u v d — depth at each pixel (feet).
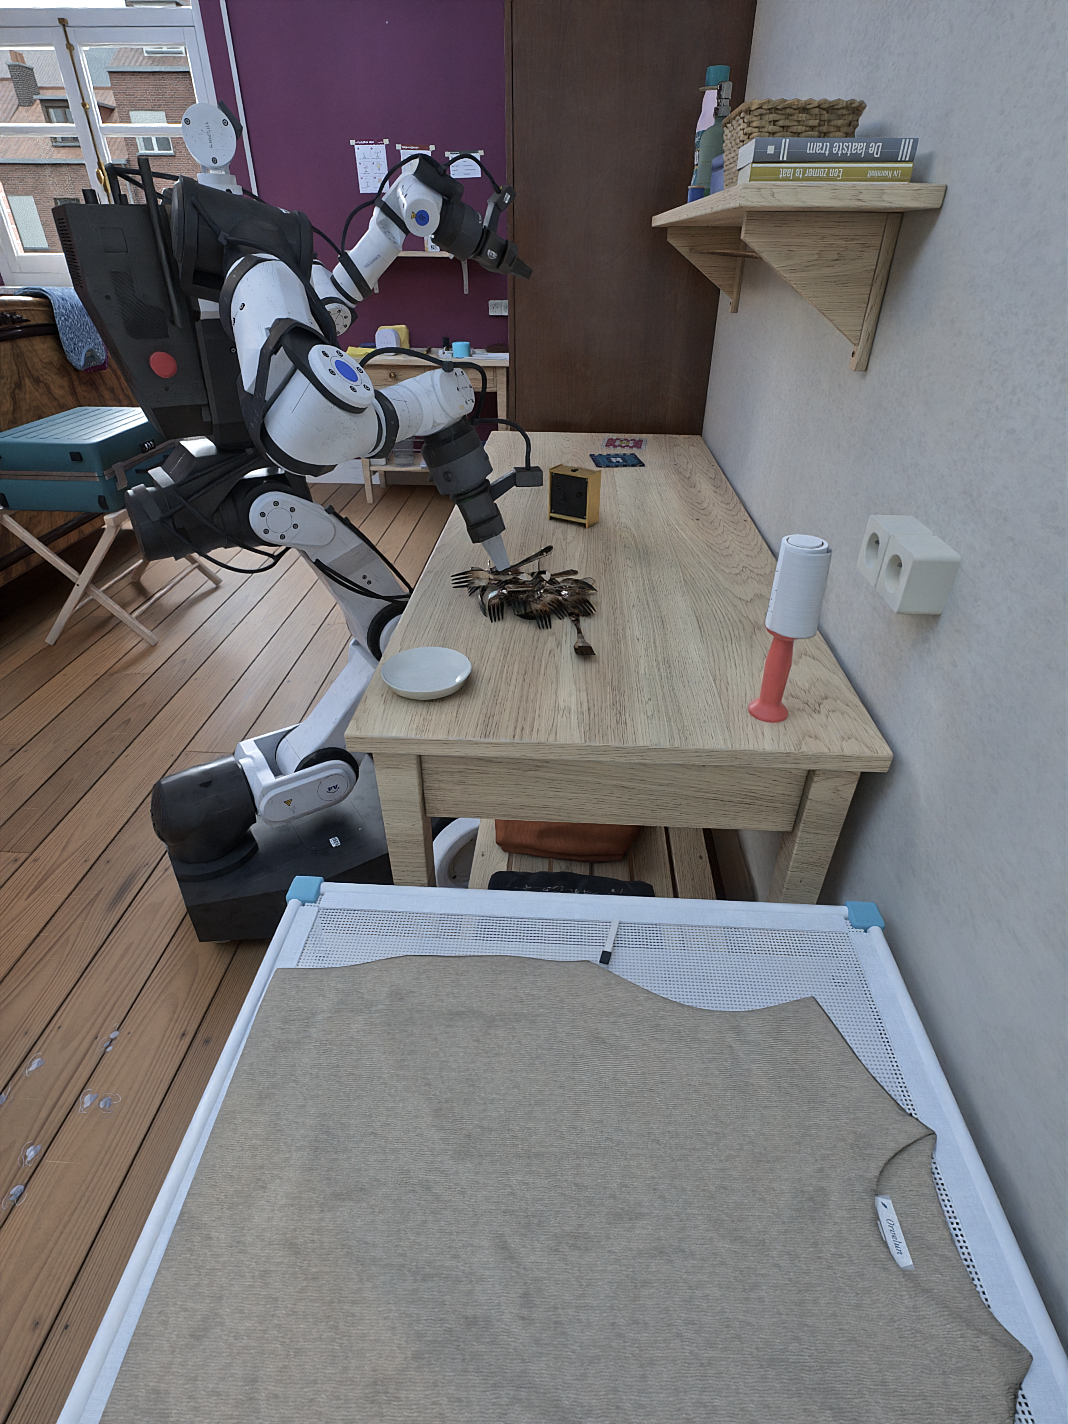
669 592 3.857
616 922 2.620
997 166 2.213
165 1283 1.691
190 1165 1.933
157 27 10.830
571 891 4.312
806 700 2.954
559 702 2.926
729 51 5.674
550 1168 1.911
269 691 7.662
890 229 2.874
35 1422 2.921
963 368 2.368
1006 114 2.175
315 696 7.610
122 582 10.058
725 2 5.522
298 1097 2.063
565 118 5.953
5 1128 3.884
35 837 5.769
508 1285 1.696
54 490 7.428
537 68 5.790
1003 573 2.109
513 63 5.782
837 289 3.002
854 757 2.661
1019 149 2.104
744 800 2.969
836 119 2.996
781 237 2.913
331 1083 2.098
